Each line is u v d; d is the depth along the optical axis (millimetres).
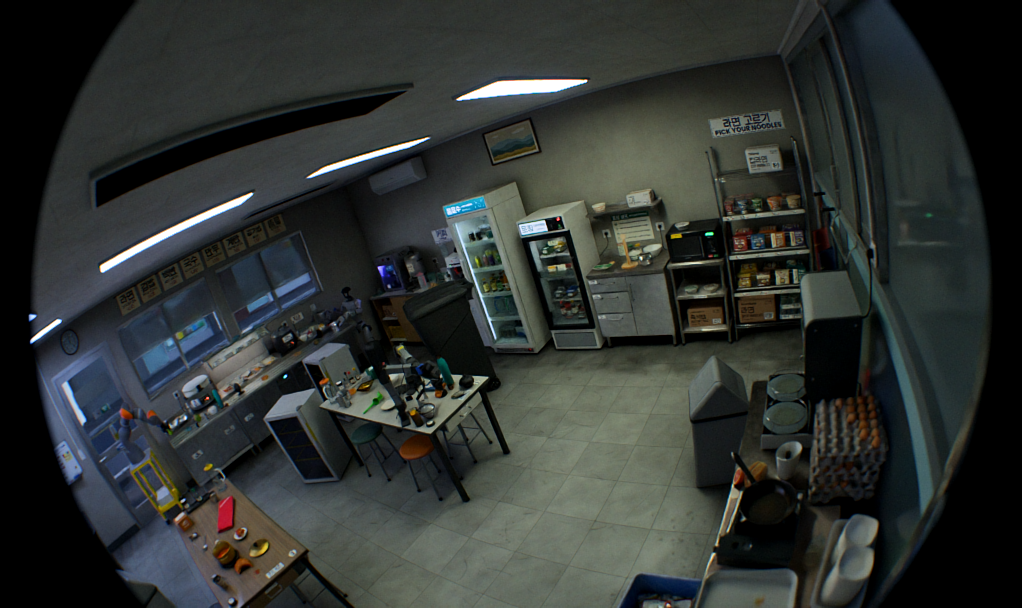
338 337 5999
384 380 3024
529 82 2514
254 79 850
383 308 6899
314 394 3966
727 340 4160
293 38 734
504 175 5234
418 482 3603
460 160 5461
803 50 1860
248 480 4198
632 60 2668
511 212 5021
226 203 2516
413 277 6296
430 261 6513
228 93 840
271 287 5709
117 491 3224
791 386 1855
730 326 4048
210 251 4866
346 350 5058
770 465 1576
